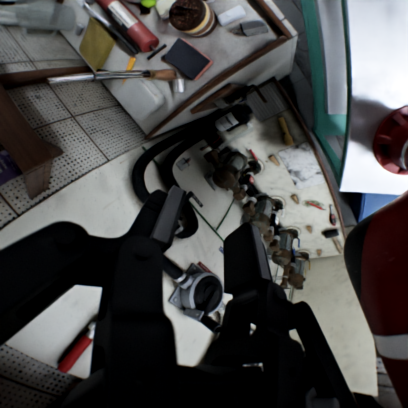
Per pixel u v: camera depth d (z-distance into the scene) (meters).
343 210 1.335
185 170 0.726
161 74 0.356
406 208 0.137
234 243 0.091
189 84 0.409
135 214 0.507
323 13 0.460
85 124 0.469
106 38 0.361
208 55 0.339
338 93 0.685
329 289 1.043
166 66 0.393
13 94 0.310
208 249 0.681
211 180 0.816
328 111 0.769
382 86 0.244
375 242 0.164
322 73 0.715
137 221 0.056
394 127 0.274
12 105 0.194
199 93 0.395
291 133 0.823
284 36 0.239
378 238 0.162
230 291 0.072
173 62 0.355
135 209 0.512
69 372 0.227
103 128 0.515
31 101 0.348
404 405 0.073
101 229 0.419
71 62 0.459
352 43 0.219
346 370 0.542
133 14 0.287
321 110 0.853
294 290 1.223
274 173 1.017
